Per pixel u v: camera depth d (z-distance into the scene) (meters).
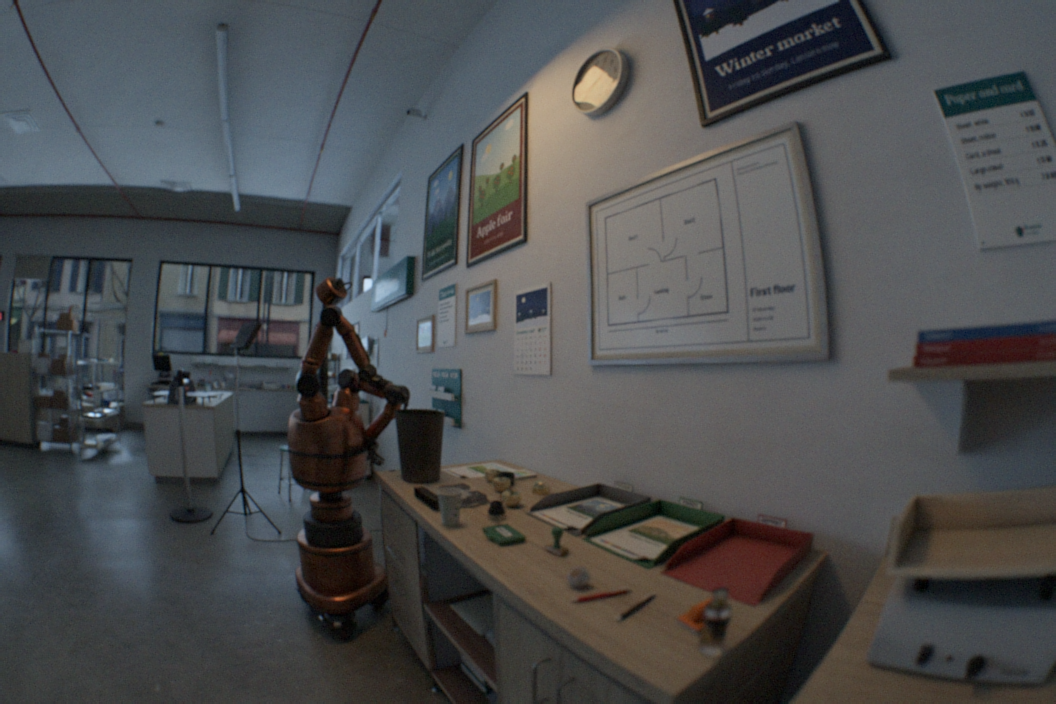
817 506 0.878
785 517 0.950
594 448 1.610
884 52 0.670
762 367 1.060
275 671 1.203
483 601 1.360
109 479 2.843
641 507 1.236
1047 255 0.406
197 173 4.786
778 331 1.015
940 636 0.284
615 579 0.851
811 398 0.932
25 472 2.064
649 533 1.108
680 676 0.486
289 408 6.934
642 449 1.409
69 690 0.452
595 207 1.652
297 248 7.699
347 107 3.946
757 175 1.061
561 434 1.785
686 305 1.279
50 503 1.800
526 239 2.069
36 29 1.038
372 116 4.193
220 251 6.773
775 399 1.020
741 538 0.997
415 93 3.840
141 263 5.783
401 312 3.788
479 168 2.567
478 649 1.062
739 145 1.098
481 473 1.865
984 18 0.388
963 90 0.516
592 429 1.627
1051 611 0.148
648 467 1.379
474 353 2.496
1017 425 0.467
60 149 2.882
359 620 1.769
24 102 1.708
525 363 2.024
